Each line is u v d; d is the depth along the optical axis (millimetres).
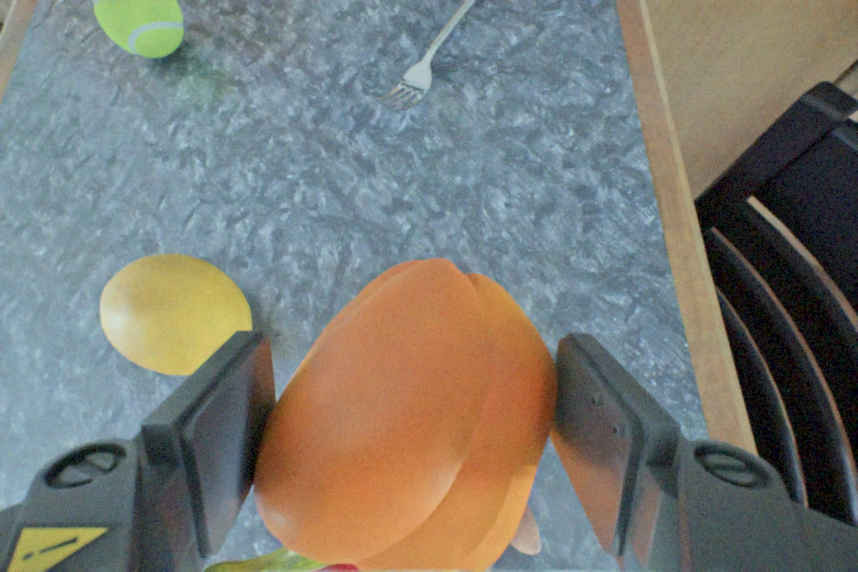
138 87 397
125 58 411
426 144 340
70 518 53
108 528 51
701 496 58
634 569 78
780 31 647
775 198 308
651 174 309
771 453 375
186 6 424
